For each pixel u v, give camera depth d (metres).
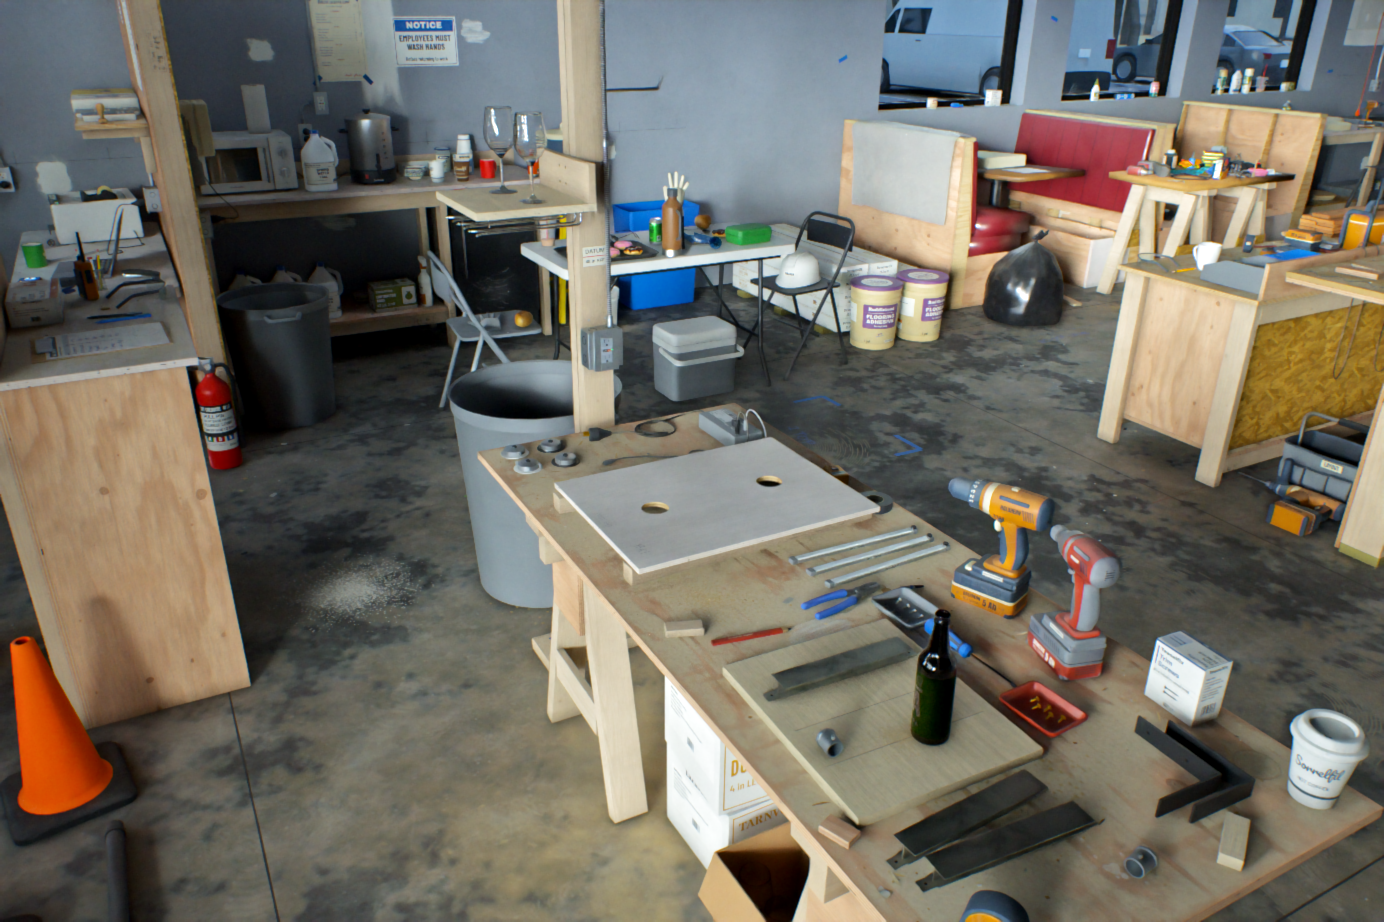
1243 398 4.179
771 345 5.970
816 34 6.871
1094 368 5.643
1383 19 9.643
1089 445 4.663
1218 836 1.427
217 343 4.338
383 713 2.881
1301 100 9.507
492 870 2.367
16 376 2.443
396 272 6.121
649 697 2.957
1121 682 1.748
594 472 2.504
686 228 5.355
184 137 4.003
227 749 2.738
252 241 5.681
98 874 2.346
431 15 5.694
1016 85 7.961
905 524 2.268
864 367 5.626
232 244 5.638
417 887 2.320
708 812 2.299
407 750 2.741
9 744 2.749
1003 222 6.629
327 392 4.840
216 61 5.287
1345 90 9.761
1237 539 3.857
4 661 3.090
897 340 6.078
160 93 3.912
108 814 2.518
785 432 4.773
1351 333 4.387
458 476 4.307
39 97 4.990
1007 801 1.450
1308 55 9.470
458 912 2.257
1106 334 6.221
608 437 2.703
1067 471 4.403
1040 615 1.830
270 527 3.881
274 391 4.664
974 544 3.805
